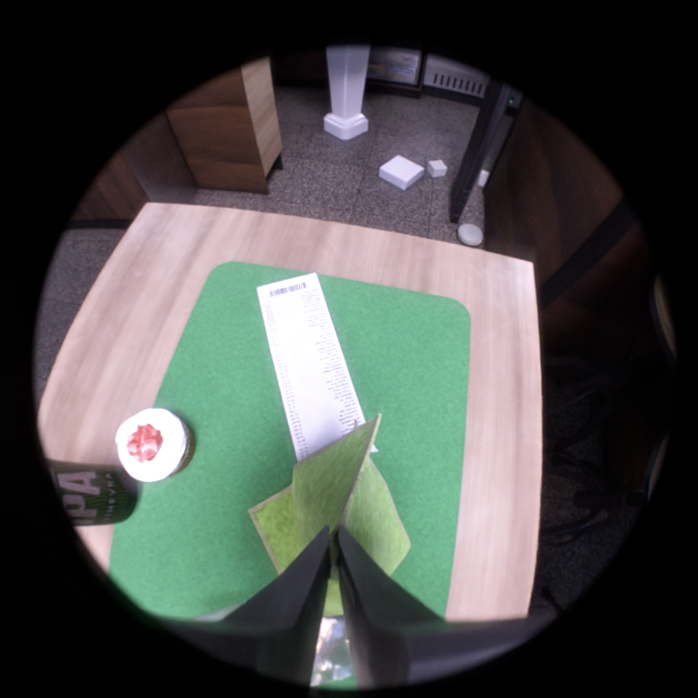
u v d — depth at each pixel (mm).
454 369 314
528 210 939
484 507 267
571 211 679
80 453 268
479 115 1079
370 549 150
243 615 54
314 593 71
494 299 353
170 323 326
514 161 1104
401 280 358
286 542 247
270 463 273
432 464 278
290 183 1476
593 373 749
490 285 360
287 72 1776
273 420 288
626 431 922
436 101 1903
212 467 269
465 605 235
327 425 287
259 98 1067
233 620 52
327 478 163
